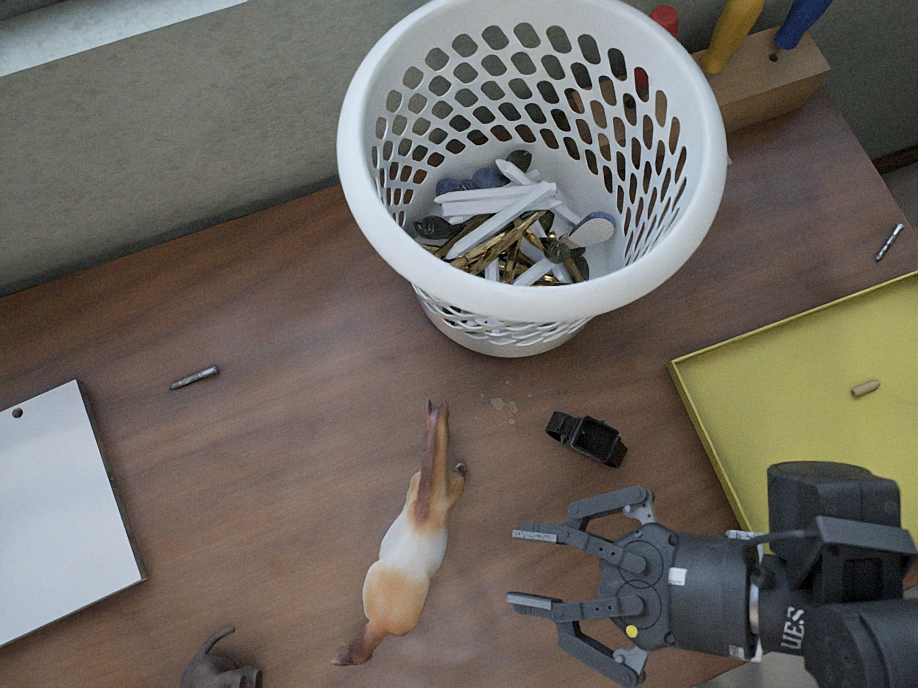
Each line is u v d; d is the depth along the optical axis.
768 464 0.676
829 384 0.700
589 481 0.672
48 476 0.652
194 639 0.626
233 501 0.663
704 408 0.692
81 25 0.512
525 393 0.697
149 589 0.638
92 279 0.729
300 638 0.627
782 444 0.682
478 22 0.541
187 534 0.653
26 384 0.694
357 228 0.750
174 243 0.742
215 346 0.708
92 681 0.614
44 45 0.507
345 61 0.621
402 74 0.533
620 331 0.718
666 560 0.466
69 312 0.718
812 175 0.775
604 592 0.479
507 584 0.643
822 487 0.382
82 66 0.518
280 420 0.687
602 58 0.560
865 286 0.736
